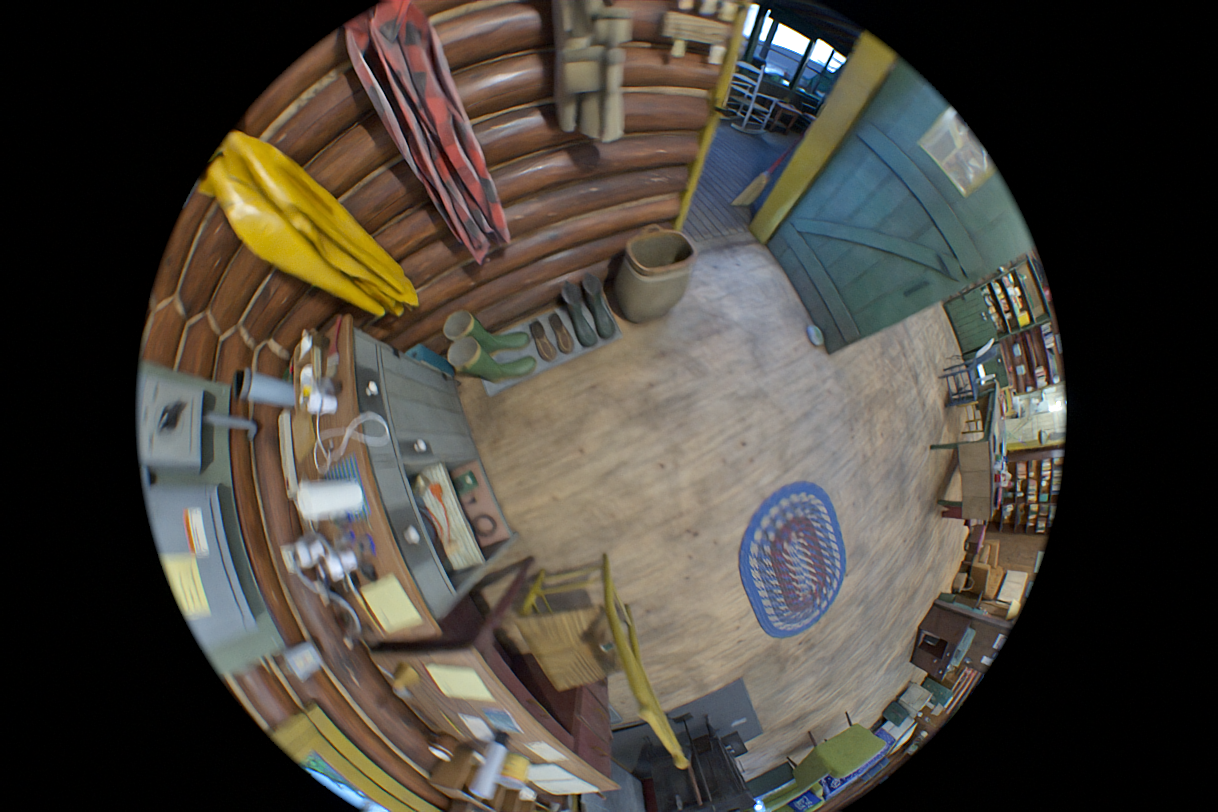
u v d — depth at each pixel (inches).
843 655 37.94
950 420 49.56
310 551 15.03
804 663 39.11
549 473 48.91
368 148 9.75
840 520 46.21
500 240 27.20
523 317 53.34
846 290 39.80
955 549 38.95
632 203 34.33
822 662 38.41
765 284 55.79
